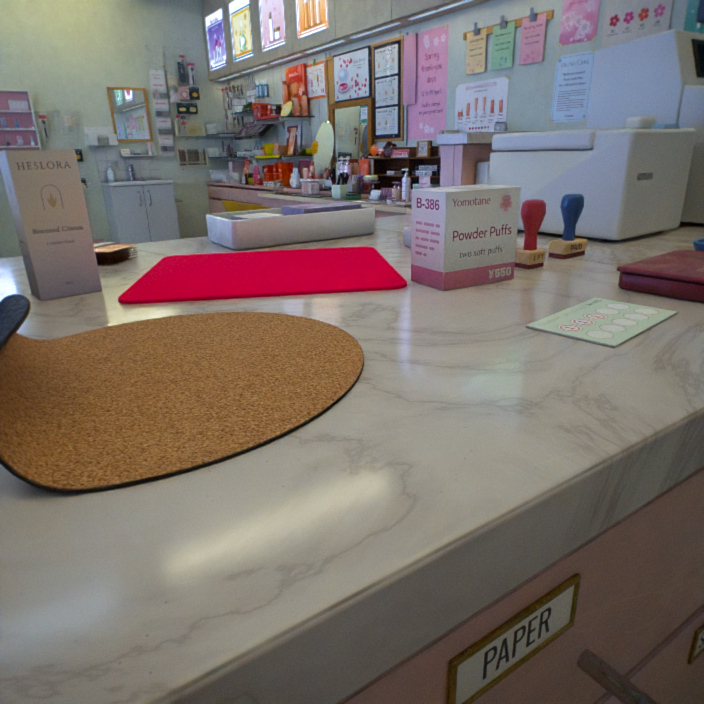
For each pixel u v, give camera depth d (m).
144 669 0.119
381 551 0.152
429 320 0.356
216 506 0.174
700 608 0.321
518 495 0.175
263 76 5.120
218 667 0.120
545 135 0.641
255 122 4.834
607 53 0.752
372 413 0.232
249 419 0.225
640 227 0.618
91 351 0.310
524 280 0.455
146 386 0.261
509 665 0.199
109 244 0.603
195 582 0.143
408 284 0.453
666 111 0.706
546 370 0.272
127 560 0.152
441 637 0.172
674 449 0.223
